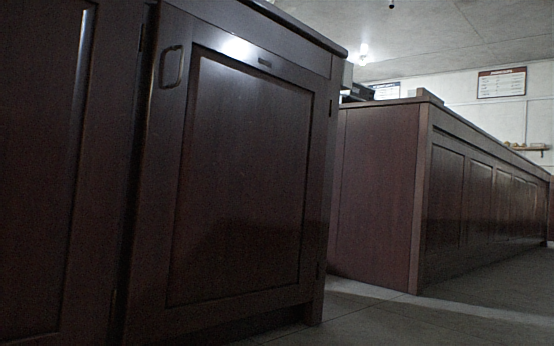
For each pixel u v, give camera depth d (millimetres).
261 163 997
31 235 615
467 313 1500
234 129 926
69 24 648
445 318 1410
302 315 1270
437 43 6358
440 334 1233
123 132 723
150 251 771
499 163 2860
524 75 6794
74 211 665
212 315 893
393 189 1825
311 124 1159
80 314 675
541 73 6637
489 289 1975
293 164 1093
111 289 716
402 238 1773
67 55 647
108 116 701
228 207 918
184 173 828
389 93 8439
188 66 826
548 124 6499
